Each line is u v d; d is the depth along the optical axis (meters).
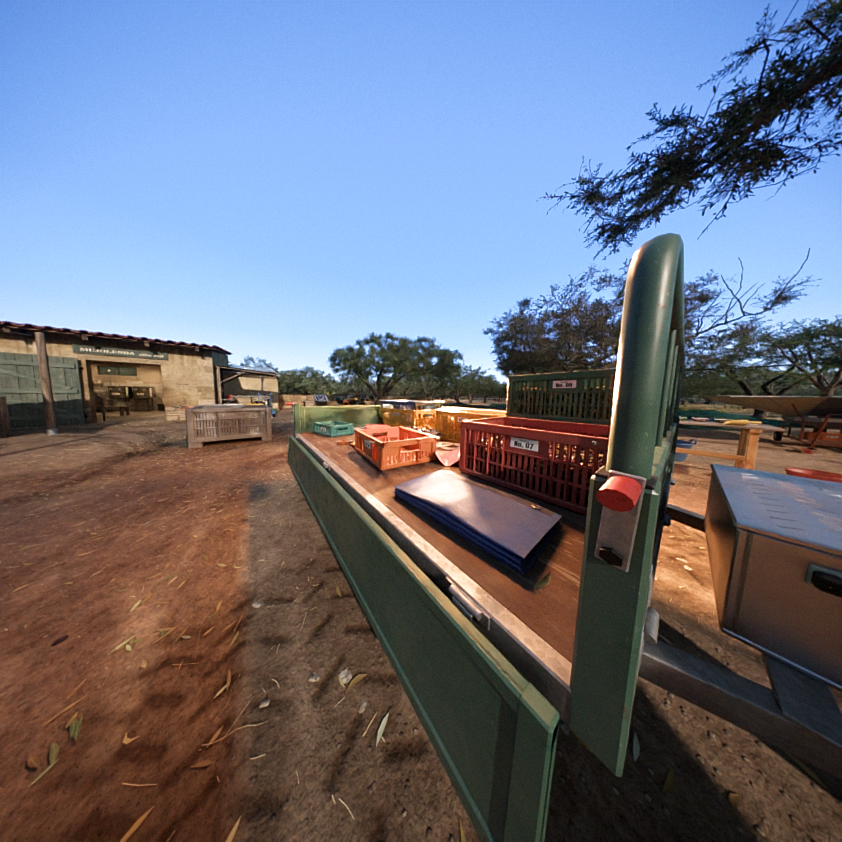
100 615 0.750
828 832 0.389
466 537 0.472
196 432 3.068
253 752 0.467
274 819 0.394
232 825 0.388
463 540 0.480
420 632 0.380
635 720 0.522
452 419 1.486
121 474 2.043
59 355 4.920
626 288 0.201
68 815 0.396
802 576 0.312
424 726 0.354
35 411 4.695
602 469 0.224
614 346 5.151
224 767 0.448
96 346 5.198
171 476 2.009
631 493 0.161
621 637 0.200
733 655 0.657
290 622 0.735
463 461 0.891
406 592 0.418
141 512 1.398
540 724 0.222
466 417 1.384
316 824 0.390
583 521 0.561
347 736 0.491
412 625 0.398
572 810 0.406
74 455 2.634
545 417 1.006
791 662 0.321
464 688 0.302
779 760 0.466
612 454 0.211
